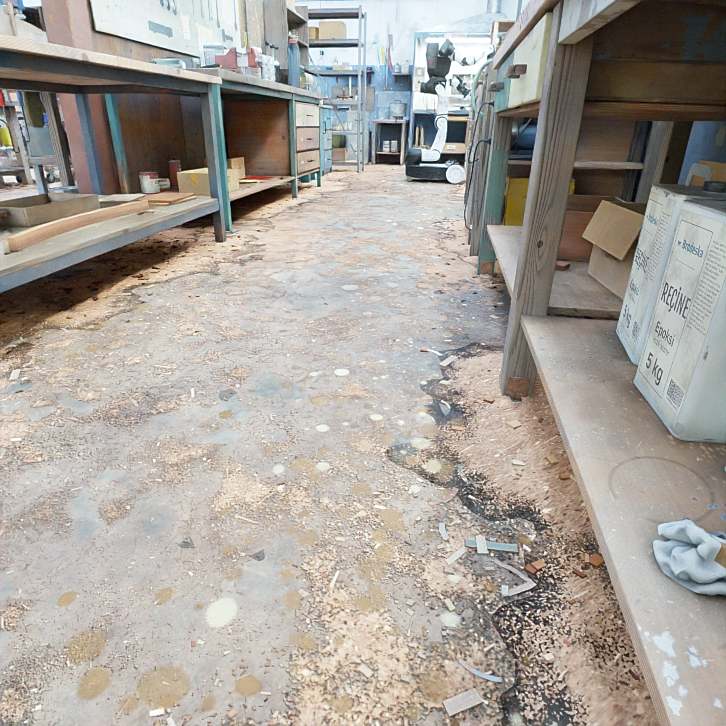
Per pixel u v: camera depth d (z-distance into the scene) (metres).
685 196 0.737
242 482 0.901
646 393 0.754
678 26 0.836
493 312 1.741
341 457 0.973
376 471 0.935
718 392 0.619
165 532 0.786
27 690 0.557
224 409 1.128
